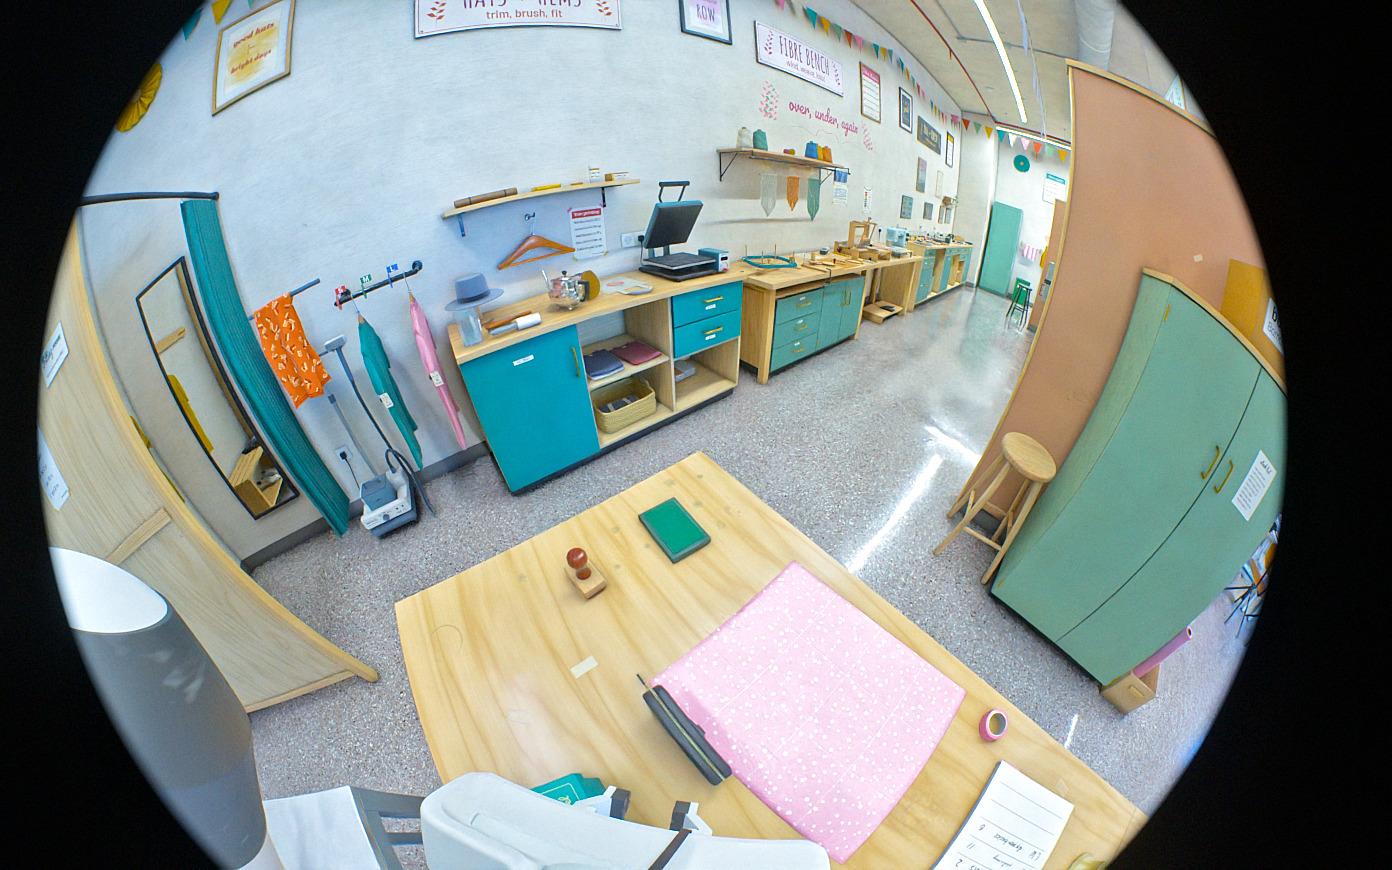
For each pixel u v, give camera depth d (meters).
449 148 1.197
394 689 0.967
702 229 2.260
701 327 1.979
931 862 0.113
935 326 3.553
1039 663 0.770
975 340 3.267
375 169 1.040
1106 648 0.504
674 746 0.294
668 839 0.103
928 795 0.186
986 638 0.963
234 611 0.504
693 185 2.043
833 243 3.157
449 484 1.932
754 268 2.328
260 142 0.570
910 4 1.274
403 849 0.435
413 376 1.648
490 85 1.114
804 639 0.381
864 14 1.740
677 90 1.610
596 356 1.997
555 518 1.719
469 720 0.305
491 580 0.471
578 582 0.448
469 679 0.349
